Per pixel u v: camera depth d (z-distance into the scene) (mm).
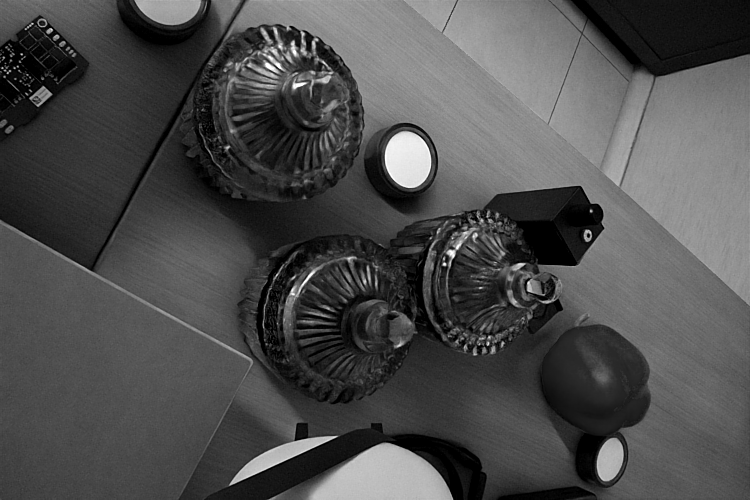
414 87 421
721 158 1524
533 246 397
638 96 1873
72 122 309
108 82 318
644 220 554
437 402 430
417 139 401
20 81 294
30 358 196
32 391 196
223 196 351
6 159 293
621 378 421
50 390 199
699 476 603
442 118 434
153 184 331
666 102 1779
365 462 170
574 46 1814
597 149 1862
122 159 322
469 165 446
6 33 293
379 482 163
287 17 372
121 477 211
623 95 1933
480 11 1621
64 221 307
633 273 545
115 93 320
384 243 408
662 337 568
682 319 585
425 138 403
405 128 394
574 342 447
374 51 405
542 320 432
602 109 1877
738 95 1571
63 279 202
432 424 427
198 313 343
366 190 401
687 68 1773
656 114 1790
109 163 319
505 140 465
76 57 308
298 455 167
